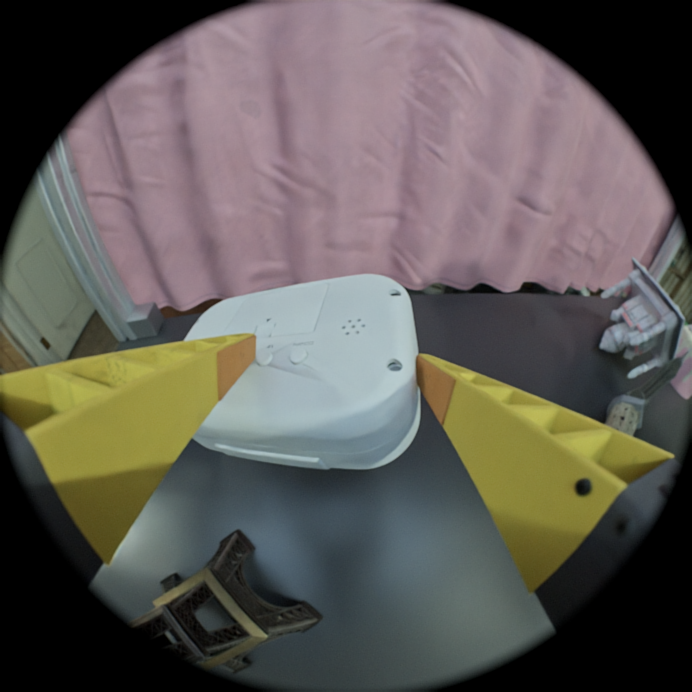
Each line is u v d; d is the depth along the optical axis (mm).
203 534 158
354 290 120
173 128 166
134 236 246
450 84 161
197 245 284
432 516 179
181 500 174
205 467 198
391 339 93
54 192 115
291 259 334
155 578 119
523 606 109
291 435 84
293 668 86
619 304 418
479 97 176
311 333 107
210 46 105
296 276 352
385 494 193
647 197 240
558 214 305
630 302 244
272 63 144
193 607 72
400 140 230
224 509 176
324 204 261
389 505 187
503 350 302
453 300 363
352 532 172
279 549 159
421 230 305
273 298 135
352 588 140
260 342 112
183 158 194
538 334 325
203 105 151
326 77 153
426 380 90
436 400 79
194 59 109
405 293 115
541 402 53
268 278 353
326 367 92
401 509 184
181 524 159
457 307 353
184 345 66
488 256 358
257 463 207
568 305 383
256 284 349
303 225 285
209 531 160
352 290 120
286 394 88
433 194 265
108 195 189
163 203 223
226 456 208
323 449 88
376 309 107
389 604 130
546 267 391
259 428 86
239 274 317
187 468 195
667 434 187
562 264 366
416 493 193
